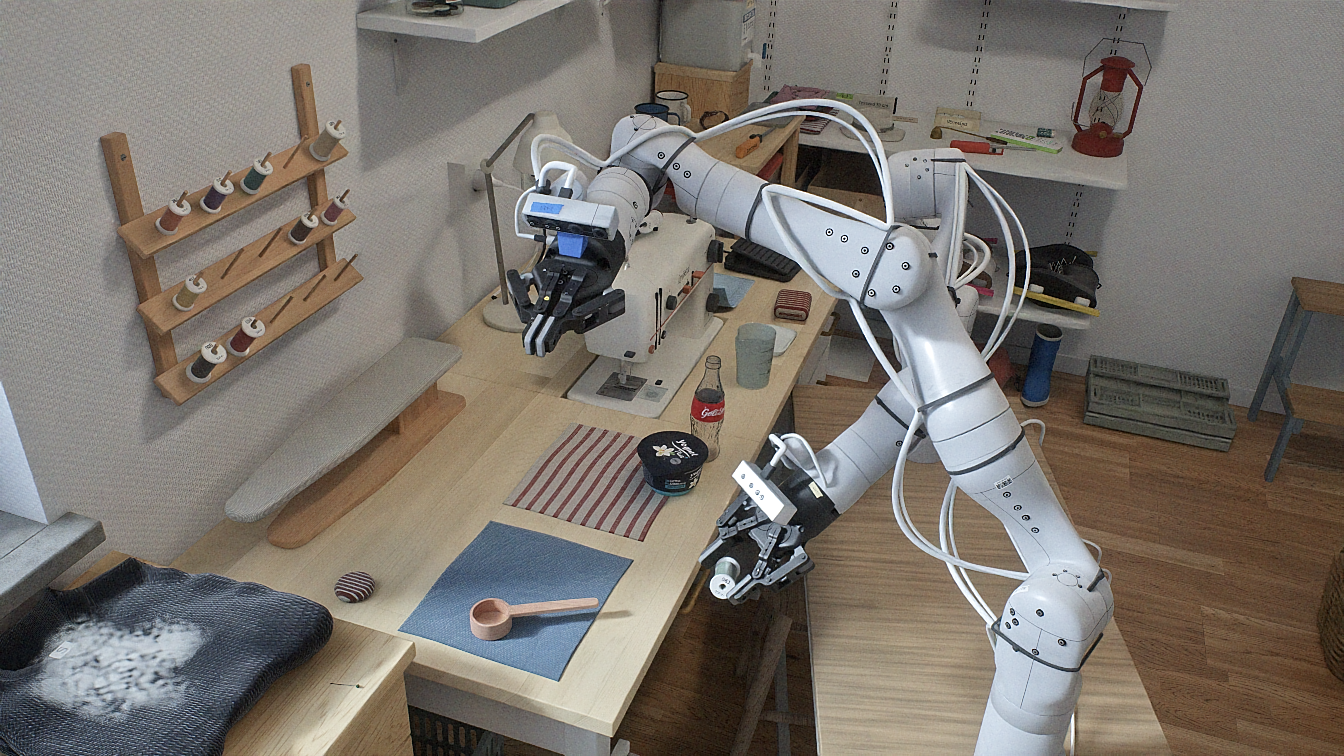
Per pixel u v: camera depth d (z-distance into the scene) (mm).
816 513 1260
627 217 1132
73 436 1246
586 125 2482
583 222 1028
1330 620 2385
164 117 1278
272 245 1467
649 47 2766
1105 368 3374
